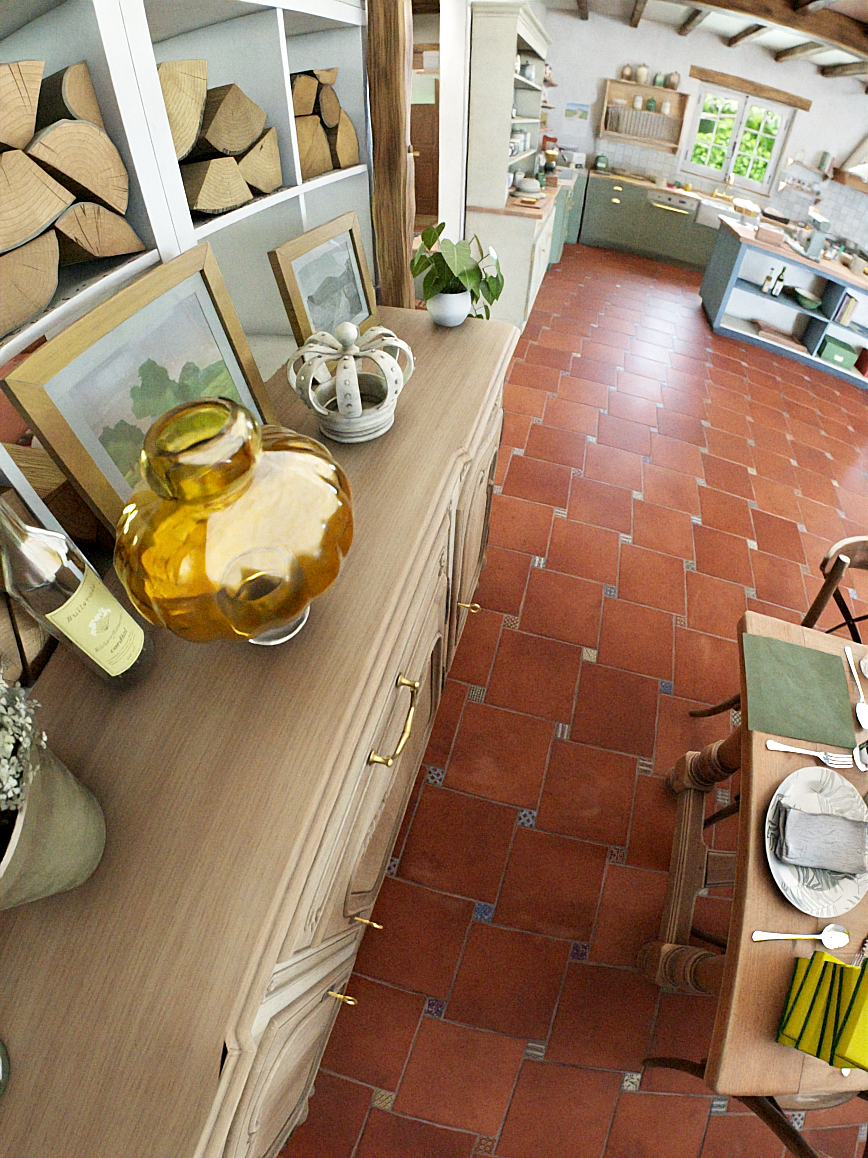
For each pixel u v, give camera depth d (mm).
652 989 1054
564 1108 871
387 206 1000
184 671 515
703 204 3846
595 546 1991
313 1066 758
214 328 571
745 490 2239
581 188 4200
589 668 1670
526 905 1228
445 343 941
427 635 808
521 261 2678
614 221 4418
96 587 409
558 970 1112
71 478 415
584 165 4369
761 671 808
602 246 4760
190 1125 251
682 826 1185
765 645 840
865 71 1873
